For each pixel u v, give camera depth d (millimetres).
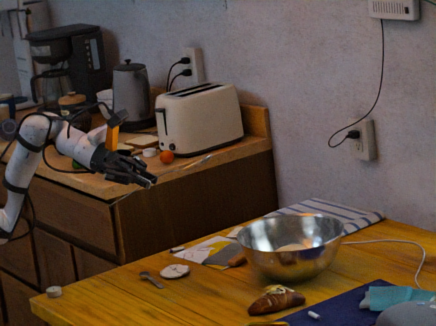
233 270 2725
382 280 2536
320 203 3138
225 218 3391
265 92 3415
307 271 2539
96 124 3933
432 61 2771
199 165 2486
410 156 2931
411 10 2741
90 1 4237
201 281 2679
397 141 2959
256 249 2707
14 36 4383
